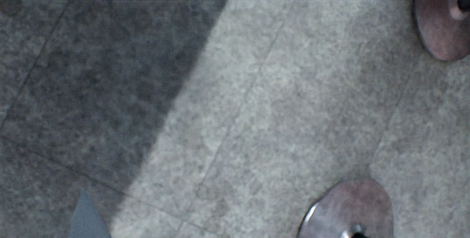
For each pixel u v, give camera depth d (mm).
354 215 2042
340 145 1999
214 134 1733
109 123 1559
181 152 1687
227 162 1773
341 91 1960
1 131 1415
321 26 1871
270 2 1756
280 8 1778
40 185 1489
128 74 1564
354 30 1946
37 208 1494
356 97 2000
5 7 1370
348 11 1919
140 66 1578
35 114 1453
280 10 1780
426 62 2158
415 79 2141
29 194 1477
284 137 1869
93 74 1514
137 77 1579
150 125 1622
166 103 1636
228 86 1730
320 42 1880
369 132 2061
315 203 1968
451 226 2416
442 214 2367
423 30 2087
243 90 1759
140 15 1553
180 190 1706
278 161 1873
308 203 1969
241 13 1711
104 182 1580
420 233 2312
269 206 1885
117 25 1525
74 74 1488
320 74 1901
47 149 1483
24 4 1393
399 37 2062
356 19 1943
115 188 1599
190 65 1655
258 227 1877
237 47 1724
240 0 1702
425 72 2164
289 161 1896
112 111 1558
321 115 1933
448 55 2182
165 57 1611
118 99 1561
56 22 1441
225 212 1801
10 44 1392
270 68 1796
